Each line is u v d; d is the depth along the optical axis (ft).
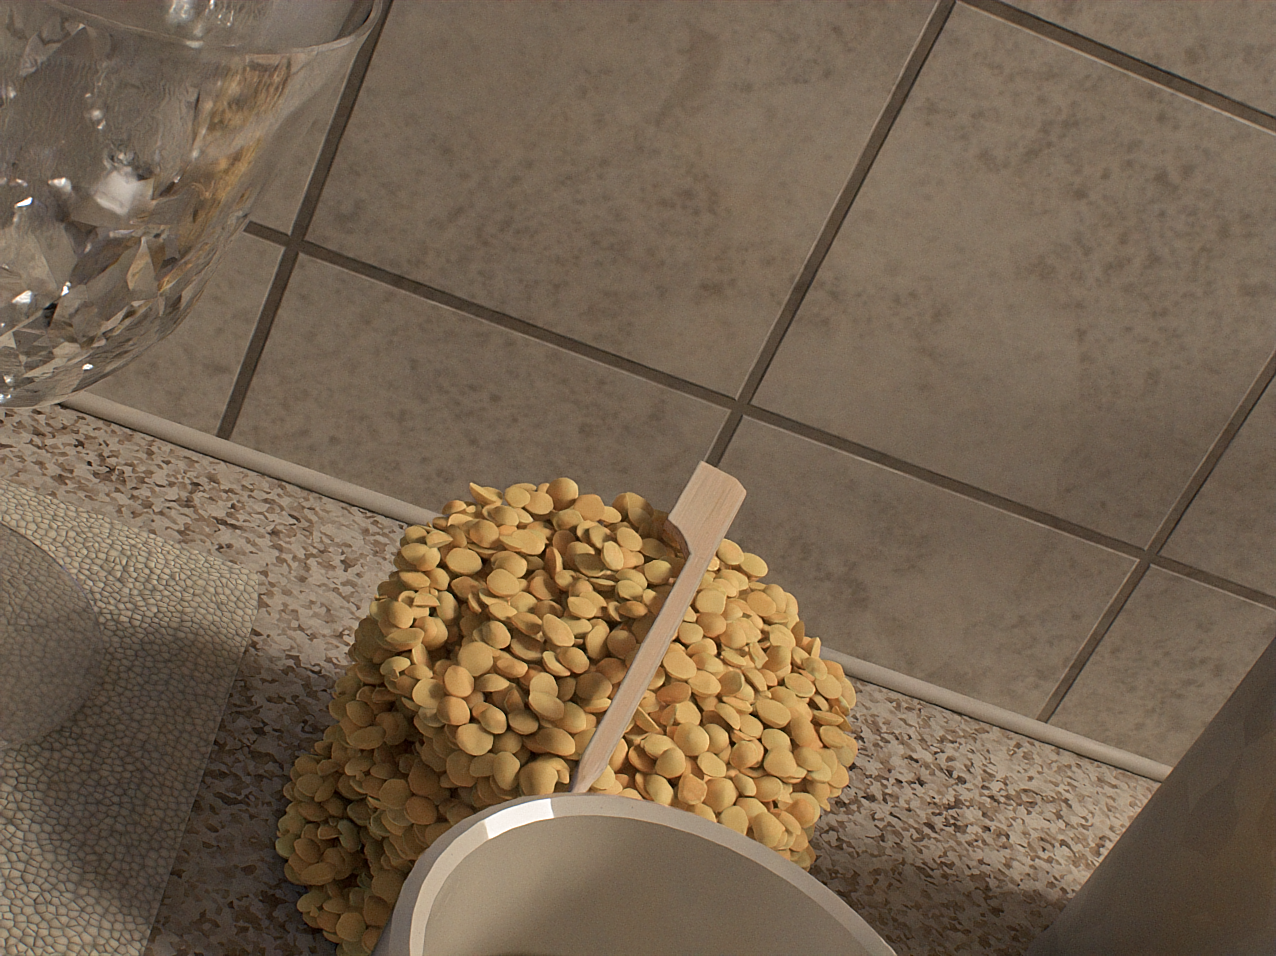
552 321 1.639
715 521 1.427
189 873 1.334
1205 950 1.338
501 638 1.286
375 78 1.537
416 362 1.657
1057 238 1.603
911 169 1.574
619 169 1.574
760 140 1.562
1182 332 1.644
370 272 1.617
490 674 1.266
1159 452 1.699
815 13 1.512
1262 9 1.511
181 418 1.683
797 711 1.350
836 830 1.627
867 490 1.718
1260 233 1.601
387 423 1.685
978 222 1.596
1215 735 1.420
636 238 1.603
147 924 1.279
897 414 1.681
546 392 1.671
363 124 1.555
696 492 1.448
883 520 1.733
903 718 1.782
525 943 1.064
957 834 1.684
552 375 1.663
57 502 1.558
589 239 1.603
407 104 1.547
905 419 1.684
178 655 1.470
